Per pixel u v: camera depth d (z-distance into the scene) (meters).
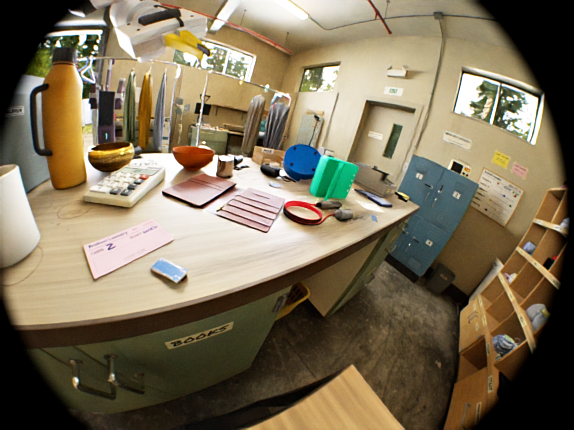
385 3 0.951
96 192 0.182
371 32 1.628
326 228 0.308
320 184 0.446
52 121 0.114
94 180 0.235
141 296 0.108
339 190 0.491
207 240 0.199
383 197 0.768
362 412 0.105
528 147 0.579
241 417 0.372
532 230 0.517
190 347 0.203
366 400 0.118
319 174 0.433
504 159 0.853
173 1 1.309
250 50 2.850
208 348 0.239
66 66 0.094
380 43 1.698
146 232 0.174
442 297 1.397
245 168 0.553
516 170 0.749
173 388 0.293
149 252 0.152
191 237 0.195
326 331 0.960
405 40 1.386
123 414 0.248
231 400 0.497
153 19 0.122
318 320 1.033
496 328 0.466
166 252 0.161
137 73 1.943
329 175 0.444
